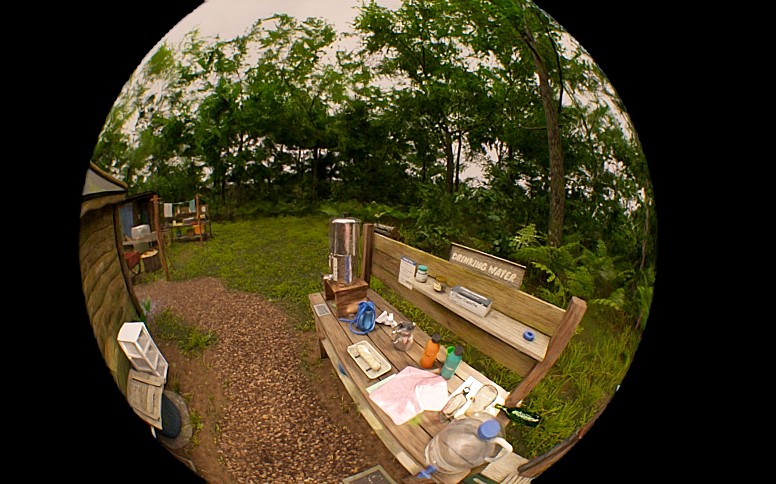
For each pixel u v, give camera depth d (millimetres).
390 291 3185
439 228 4515
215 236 5937
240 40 7024
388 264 1409
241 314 2065
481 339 726
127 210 2554
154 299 1568
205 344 1341
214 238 5590
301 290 2898
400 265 1273
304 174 20164
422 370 780
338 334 1059
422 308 1108
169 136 6151
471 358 1595
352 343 1003
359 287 1255
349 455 656
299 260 4345
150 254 2277
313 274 3651
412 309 2646
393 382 718
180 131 7000
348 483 404
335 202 14260
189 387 731
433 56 8730
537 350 385
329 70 24054
